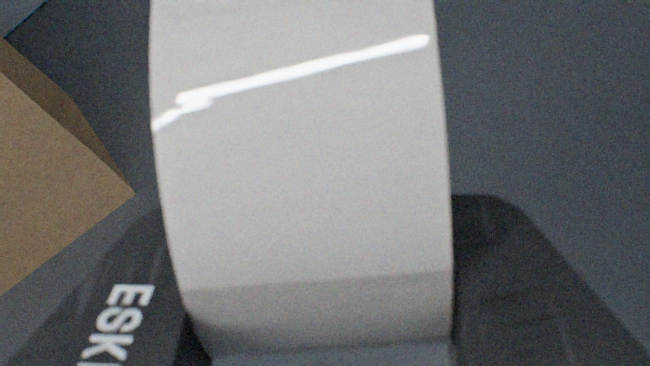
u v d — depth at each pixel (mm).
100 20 661
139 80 633
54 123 505
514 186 544
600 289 510
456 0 601
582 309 140
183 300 145
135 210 595
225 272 140
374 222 135
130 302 148
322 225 136
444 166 132
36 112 489
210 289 143
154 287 151
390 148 132
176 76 135
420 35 133
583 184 535
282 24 136
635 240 516
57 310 148
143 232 164
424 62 132
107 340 140
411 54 132
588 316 138
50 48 661
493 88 571
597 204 529
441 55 588
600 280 512
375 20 134
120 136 619
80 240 595
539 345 134
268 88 133
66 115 612
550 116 556
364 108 132
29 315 583
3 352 577
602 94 554
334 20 135
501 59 578
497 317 139
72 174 550
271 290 143
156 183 599
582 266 517
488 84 573
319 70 133
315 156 133
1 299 592
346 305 146
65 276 588
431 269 140
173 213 136
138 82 633
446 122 569
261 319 148
